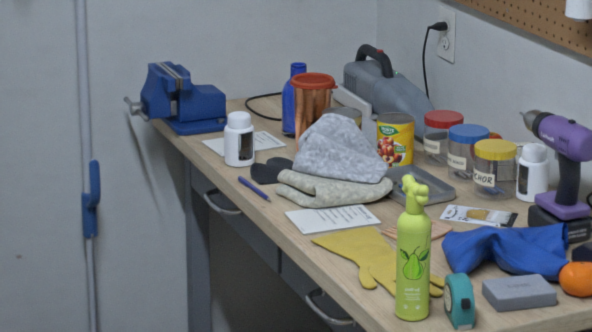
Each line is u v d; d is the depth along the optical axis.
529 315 1.999
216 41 2.991
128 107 2.937
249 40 3.028
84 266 2.993
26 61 2.802
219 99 2.835
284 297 3.262
